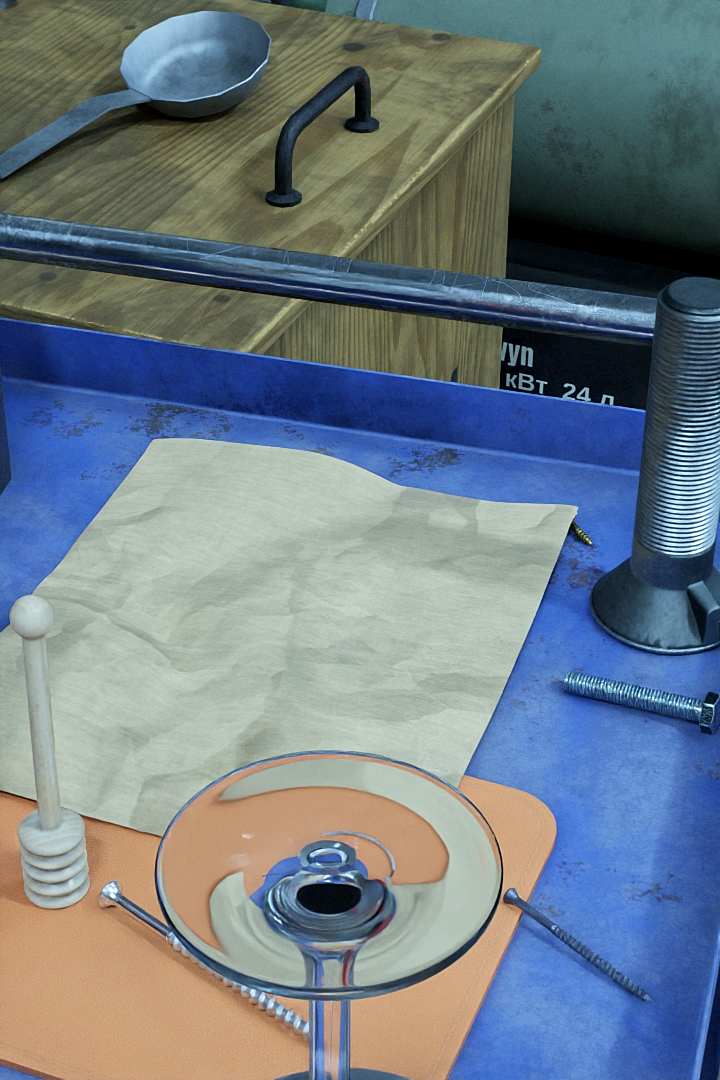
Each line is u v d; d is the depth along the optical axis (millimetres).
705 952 618
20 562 783
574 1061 583
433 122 1438
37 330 878
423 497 818
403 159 1386
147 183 1352
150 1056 580
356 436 860
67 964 608
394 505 813
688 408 694
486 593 765
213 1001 597
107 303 1214
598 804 673
